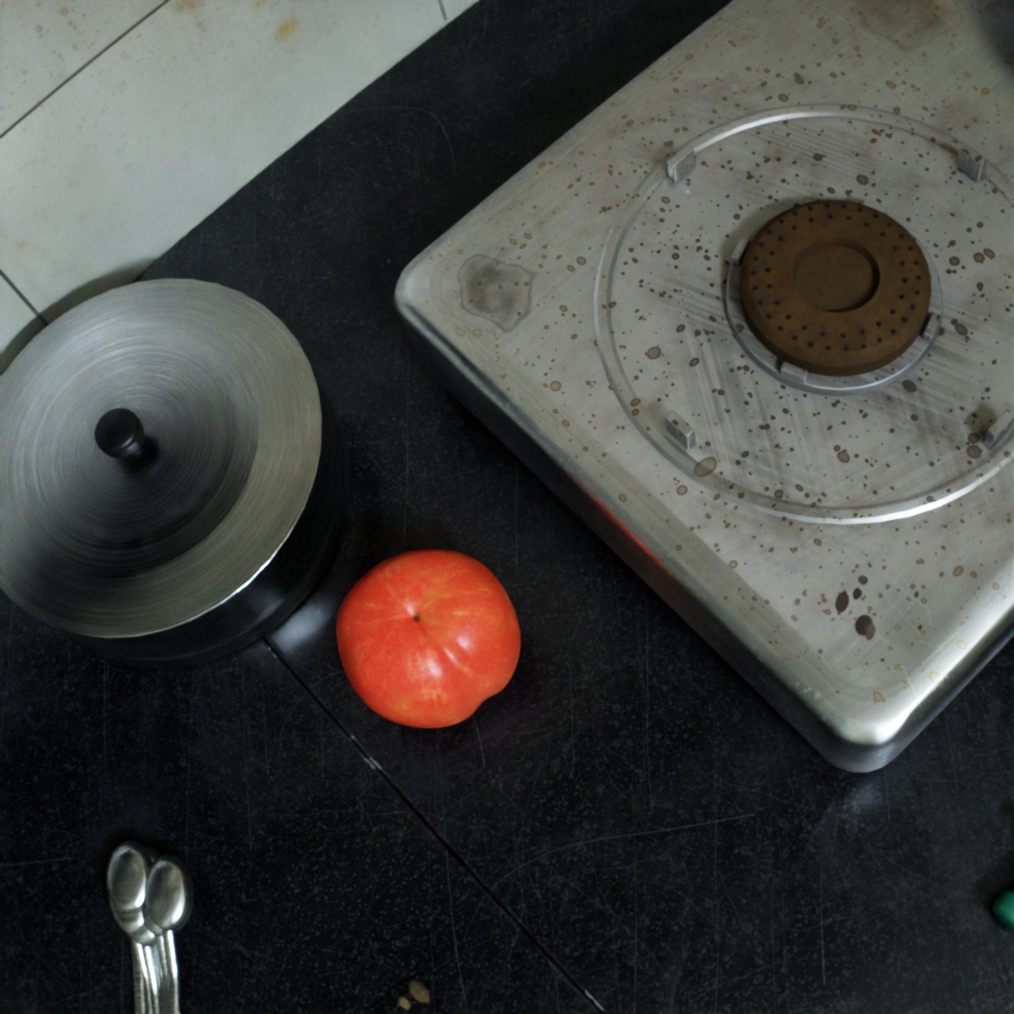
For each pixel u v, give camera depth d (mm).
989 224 655
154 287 743
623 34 836
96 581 684
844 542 612
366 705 715
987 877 639
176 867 680
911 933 636
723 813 670
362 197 822
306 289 805
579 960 656
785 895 652
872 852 652
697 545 622
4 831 719
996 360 631
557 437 649
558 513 735
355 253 809
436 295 684
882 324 623
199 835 704
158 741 724
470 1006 655
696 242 674
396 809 694
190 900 676
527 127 822
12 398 731
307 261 812
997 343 633
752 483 628
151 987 673
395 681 645
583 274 677
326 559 737
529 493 742
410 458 759
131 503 695
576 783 686
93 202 762
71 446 712
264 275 813
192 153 791
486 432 757
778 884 654
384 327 789
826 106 689
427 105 838
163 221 814
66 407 721
